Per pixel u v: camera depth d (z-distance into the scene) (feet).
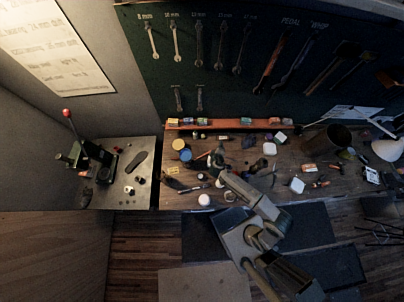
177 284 4.403
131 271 4.517
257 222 2.970
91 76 2.013
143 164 3.622
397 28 1.378
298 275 1.722
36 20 1.207
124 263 4.615
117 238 4.970
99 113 2.937
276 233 1.388
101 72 1.972
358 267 4.588
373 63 1.697
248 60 1.904
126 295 4.179
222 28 1.491
